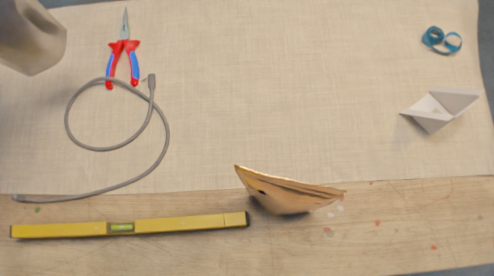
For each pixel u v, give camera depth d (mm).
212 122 704
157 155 686
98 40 777
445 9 770
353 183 658
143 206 658
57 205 662
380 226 631
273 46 755
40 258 630
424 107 697
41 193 668
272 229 637
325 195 459
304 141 686
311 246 625
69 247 636
